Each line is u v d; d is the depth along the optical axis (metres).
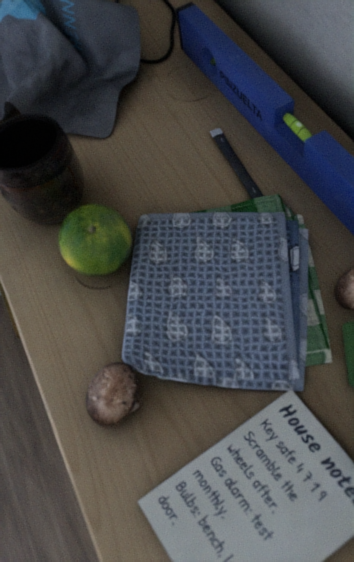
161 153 0.553
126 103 0.600
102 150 0.567
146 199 0.524
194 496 0.370
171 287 0.451
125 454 0.399
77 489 0.392
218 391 0.414
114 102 0.581
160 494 0.374
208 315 0.433
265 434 0.385
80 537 1.170
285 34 0.582
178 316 0.436
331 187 0.464
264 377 0.403
